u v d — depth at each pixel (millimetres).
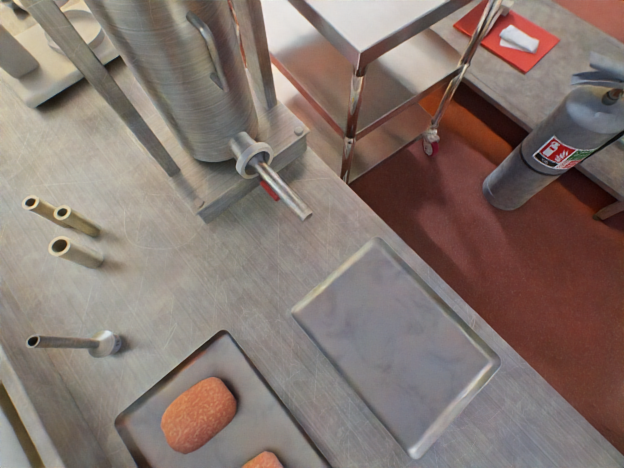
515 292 1495
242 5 458
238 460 505
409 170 1705
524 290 1498
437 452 511
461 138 1771
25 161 682
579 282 1511
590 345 1419
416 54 1249
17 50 681
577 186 1676
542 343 1421
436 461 507
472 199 1650
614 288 1502
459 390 539
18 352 506
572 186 1676
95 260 595
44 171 675
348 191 661
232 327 573
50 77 718
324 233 631
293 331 571
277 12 1322
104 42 752
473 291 1496
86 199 654
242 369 549
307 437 511
